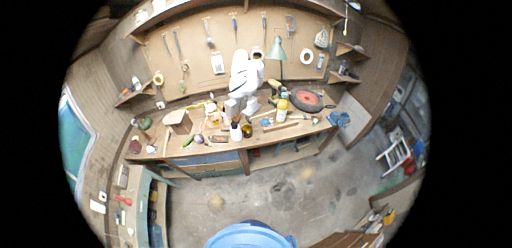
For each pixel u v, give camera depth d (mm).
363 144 1352
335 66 943
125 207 378
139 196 526
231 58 796
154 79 709
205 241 758
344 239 336
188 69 786
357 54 736
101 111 432
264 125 857
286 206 1036
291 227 835
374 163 1018
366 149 1263
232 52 759
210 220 971
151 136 846
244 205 1106
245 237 412
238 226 483
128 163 739
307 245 603
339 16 386
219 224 939
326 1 373
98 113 390
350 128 1274
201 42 648
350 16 404
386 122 1261
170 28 487
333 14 408
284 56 553
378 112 695
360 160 1174
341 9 383
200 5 430
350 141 1286
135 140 820
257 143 752
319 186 1119
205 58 753
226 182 1328
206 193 1224
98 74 313
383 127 1452
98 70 297
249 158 1356
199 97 1052
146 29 411
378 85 612
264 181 1300
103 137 445
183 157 745
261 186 1258
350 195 875
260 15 550
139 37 394
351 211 703
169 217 925
